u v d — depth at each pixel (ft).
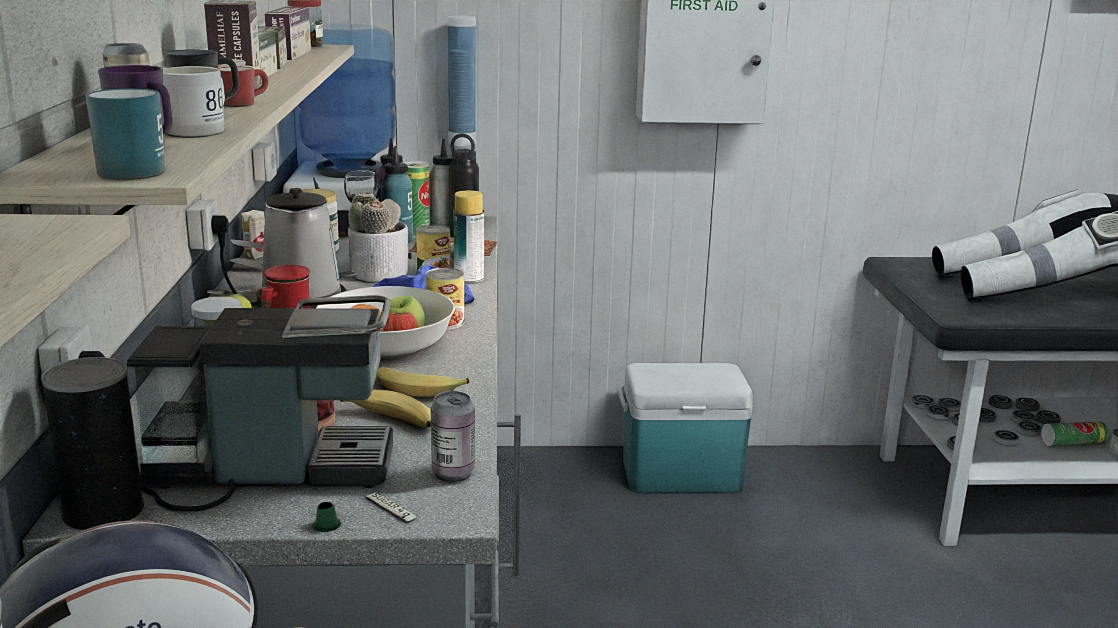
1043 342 9.296
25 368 4.531
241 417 4.739
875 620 9.041
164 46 6.405
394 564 4.588
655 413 10.657
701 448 10.829
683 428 10.736
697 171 10.942
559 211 11.013
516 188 10.913
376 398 5.618
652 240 11.172
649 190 10.982
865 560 9.901
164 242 6.422
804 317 11.558
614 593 9.323
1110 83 10.846
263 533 4.549
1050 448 10.551
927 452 11.987
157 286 6.292
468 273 7.725
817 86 10.702
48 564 3.123
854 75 10.683
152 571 3.092
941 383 11.912
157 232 6.290
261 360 4.652
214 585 3.180
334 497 4.846
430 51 10.403
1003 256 9.808
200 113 4.964
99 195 4.074
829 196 11.100
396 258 7.703
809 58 10.603
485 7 10.285
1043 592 9.478
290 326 4.726
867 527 10.450
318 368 4.686
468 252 7.671
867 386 11.874
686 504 10.789
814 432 12.032
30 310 2.716
